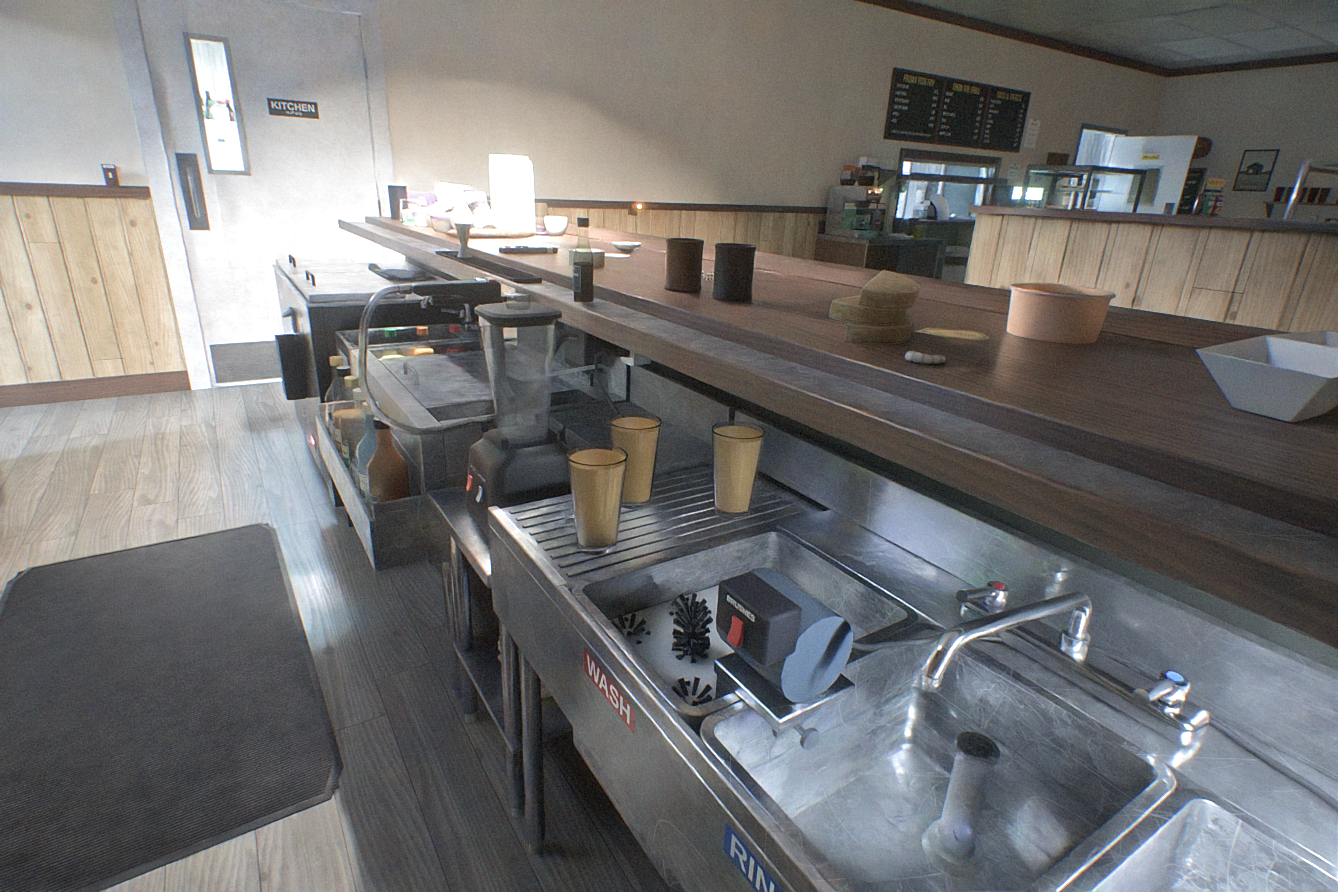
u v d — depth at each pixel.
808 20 5.726
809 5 5.687
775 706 0.710
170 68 3.704
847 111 6.241
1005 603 0.874
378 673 1.886
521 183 2.627
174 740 1.633
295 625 2.063
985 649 0.844
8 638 1.956
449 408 1.668
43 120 3.508
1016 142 7.604
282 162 4.098
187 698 1.764
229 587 2.236
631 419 1.193
